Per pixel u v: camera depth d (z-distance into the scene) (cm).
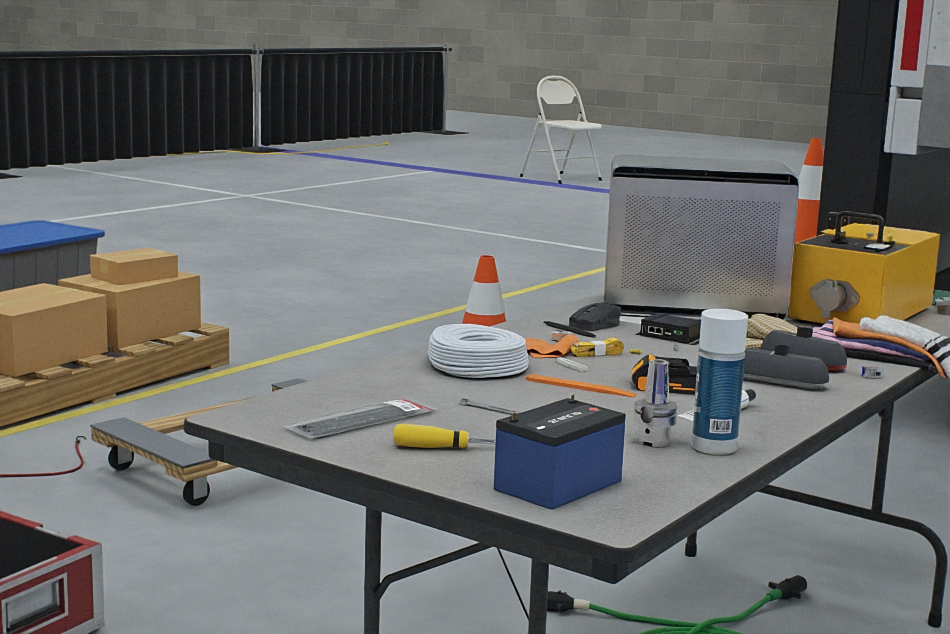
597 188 1022.0
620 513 168.2
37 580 273.4
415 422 201.3
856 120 415.0
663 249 271.0
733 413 190.4
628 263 272.3
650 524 165.0
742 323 187.7
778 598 316.7
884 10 404.5
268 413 203.1
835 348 237.2
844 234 274.6
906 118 405.5
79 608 284.6
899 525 308.3
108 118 1049.4
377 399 212.1
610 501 172.1
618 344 244.4
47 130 1010.7
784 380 231.5
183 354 482.3
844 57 413.9
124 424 385.4
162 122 1093.2
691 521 169.8
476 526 173.1
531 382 224.7
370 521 202.6
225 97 1145.8
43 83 996.9
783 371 226.9
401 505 180.0
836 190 422.4
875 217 276.0
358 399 211.8
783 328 252.1
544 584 186.3
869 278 264.4
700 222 269.0
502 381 224.7
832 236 281.8
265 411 204.0
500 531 170.9
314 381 220.7
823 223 426.6
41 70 993.1
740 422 207.1
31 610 275.0
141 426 384.2
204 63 1124.3
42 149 1003.4
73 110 1021.9
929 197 488.9
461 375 225.6
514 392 218.6
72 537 289.6
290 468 191.2
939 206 500.8
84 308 449.2
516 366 227.2
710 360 188.8
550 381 223.9
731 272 270.6
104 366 451.1
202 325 502.7
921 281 283.0
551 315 273.5
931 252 285.6
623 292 273.7
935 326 276.1
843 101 416.4
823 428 205.8
